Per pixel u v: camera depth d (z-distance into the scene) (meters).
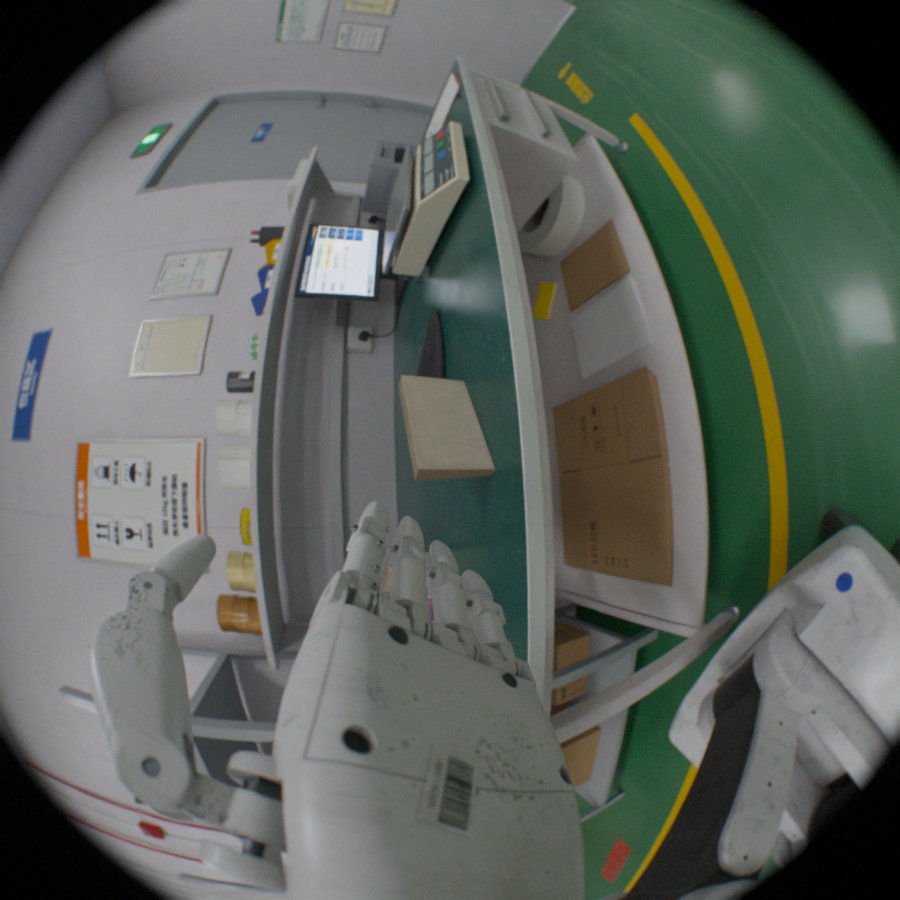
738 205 0.529
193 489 0.873
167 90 0.752
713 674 0.417
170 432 0.865
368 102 1.408
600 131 0.781
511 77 1.334
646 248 0.731
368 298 0.966
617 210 0.798
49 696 0.378
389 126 1.436
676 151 0.649
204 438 0.905
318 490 1.030
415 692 0.060
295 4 0.524
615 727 0.796
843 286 0.318
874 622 0.136
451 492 0.600
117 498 0.751
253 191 1.052
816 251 0.359
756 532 0.605
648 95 0.631
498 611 0.138
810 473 0.468
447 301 0.621
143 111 0.751
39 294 0.588
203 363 0.934
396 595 0.107
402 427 0.996
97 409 0.747
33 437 0.590
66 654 0.509
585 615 1.224
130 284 0.821
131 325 0.824
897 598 0.114
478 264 0.483
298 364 1.059
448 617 0.111
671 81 0.507
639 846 0.533
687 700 0.423
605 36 0.622
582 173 0.903
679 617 0.652
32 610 0.465
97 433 0.741
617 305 0.857
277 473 0.990
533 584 0.360
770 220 0.454
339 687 0.051
